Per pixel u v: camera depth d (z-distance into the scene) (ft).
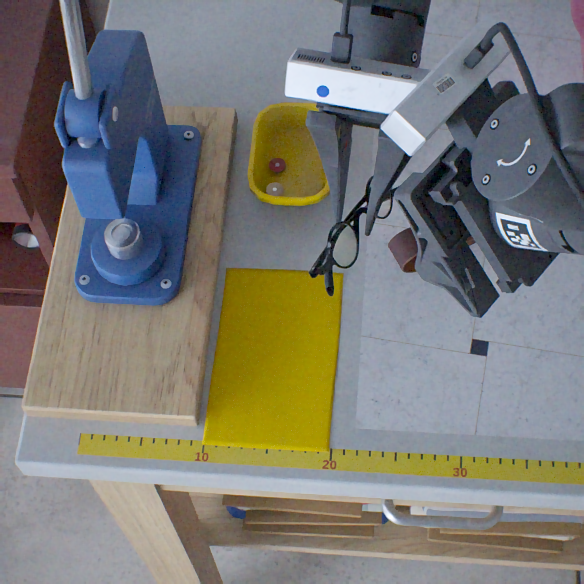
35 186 4.197
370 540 4.521
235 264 3.253
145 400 2.999
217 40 3.647
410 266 3.190
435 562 5.451
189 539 4.069
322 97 2.416
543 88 3.476
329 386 3.056
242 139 3.457
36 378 3.049
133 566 5.531
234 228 3.310
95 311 3.134
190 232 3.235
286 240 3.280
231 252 3.273
